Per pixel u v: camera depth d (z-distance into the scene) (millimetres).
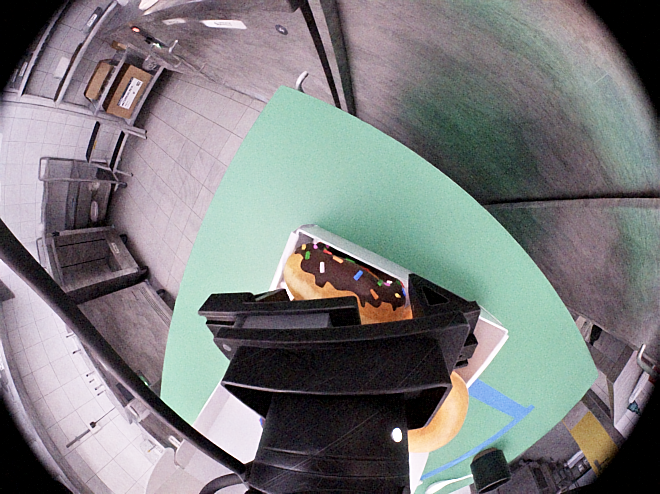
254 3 158
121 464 326
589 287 204
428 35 146
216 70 728
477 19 82
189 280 266
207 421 127
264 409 82
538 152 175
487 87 161
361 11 158
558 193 191
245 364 67
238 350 74
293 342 69
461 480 234
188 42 445
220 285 254
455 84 200
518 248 173
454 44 135
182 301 277
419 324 64
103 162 1209
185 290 272
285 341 70
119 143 1077
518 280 177
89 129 879
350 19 182
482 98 186
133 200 1403
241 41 331
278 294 136
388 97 351
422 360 55
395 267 180
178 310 283
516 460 967
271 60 393
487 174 344
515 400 190
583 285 226
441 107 272
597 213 112
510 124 184
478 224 182
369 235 208
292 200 218
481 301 191
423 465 118
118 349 705
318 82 412
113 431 473
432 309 97
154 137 1260
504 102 160
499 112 183
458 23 103
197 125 1155
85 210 1266
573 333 155
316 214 215
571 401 152
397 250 204
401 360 57
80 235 942
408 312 180
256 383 59
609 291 136
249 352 72
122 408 493
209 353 282
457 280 194
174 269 1359
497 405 198
